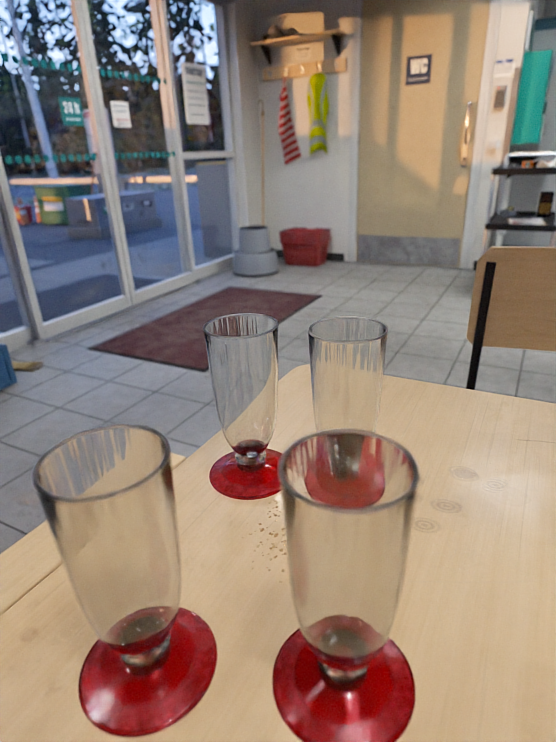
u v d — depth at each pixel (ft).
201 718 0.812
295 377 2.022
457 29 11.979
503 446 1.503
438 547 1.136
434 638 0.927
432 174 13.490
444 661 0.885
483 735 0.772
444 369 7.824
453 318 10.101
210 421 6.595
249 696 0.842
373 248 15.063
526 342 3.038
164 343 9.376
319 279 13.612
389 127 13.539
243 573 1.089
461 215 13.547
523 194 14.535
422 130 13.187
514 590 1.019
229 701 0.835
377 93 13.352
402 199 14.112
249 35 13.998
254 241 13.937
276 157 15.382
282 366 8.191
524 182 14.407
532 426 1.602
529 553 1.109
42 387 7.807
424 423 1.646
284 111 14.392
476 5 11.630
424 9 12.134
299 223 15.879
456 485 1.340
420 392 1.854
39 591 1.066
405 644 0.918
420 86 12.813
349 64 13.387
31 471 5.693
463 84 12.356
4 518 4.957
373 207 14.586
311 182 15.165
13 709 0.837
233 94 14.135
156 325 10.401
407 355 8.408
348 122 13.979
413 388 1.887
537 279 2.930
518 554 1.107
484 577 1.052
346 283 13.087
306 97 14.254
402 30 12.520
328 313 10.747
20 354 9.196
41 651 0.935
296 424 1.674
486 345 3.106
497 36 11.659
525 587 1.024
